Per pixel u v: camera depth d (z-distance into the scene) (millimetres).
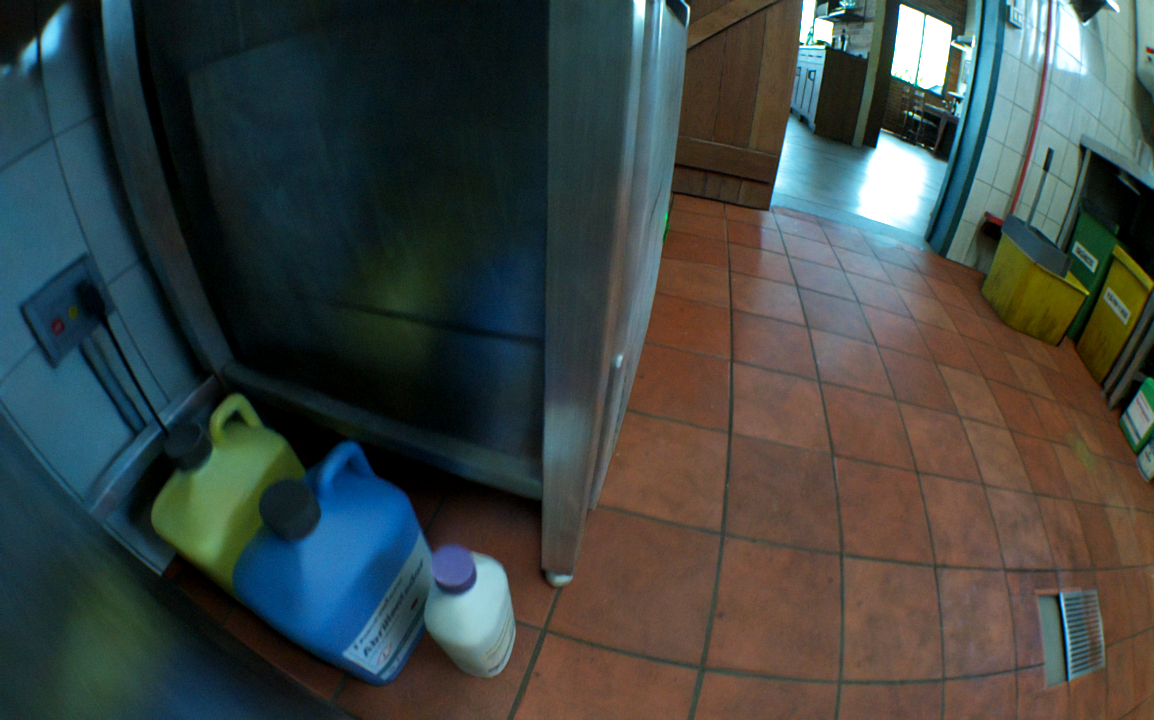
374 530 359
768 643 458
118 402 400
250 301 496
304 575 306
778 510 616
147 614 174
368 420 460
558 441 343
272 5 243
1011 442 659
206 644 236
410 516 401
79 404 352
